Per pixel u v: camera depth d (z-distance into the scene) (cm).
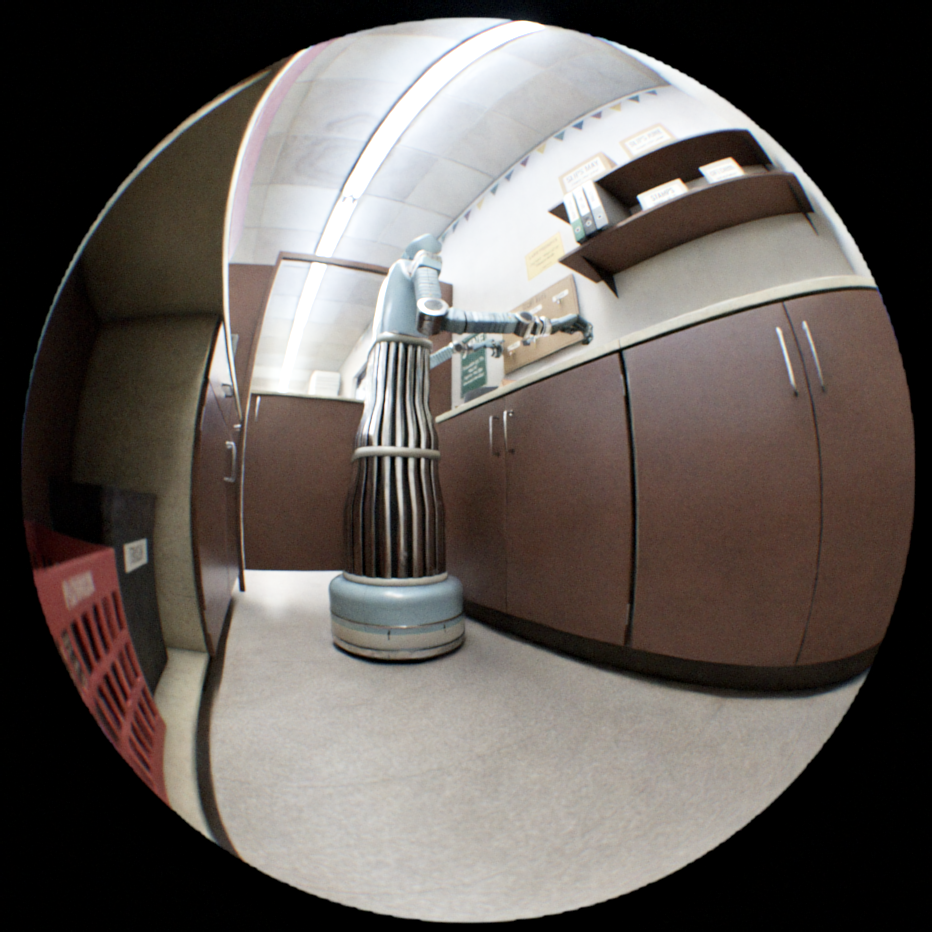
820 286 30.8
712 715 46.8
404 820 30.6
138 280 37.4
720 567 60.5
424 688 82.7
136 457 52.8
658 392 77.3
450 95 113.1
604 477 91.4
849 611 24.8
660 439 76.9
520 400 122.5
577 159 136.3
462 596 117.0
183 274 45.1
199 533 63.5
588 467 96.3
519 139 158.6
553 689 79.6
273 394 181.2
